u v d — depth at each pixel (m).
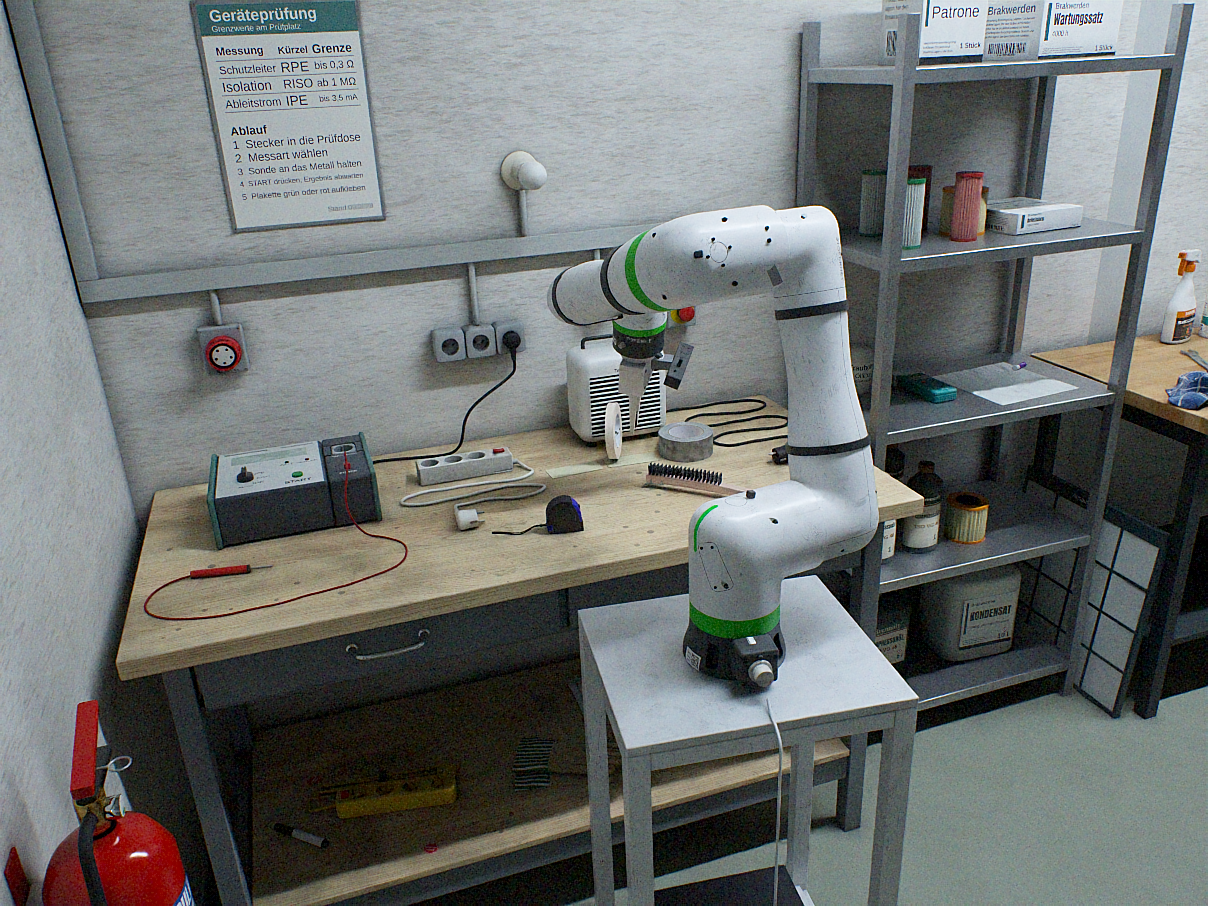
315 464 1.945
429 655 1.750
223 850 1.758
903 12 2.073
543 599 1.787
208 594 1.689
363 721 2.375
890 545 2.421
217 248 1.988
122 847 1.094
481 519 1.918
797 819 1.822
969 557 2.453
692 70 2.177
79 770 1.076
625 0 2.076
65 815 1.306
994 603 2.655
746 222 1.302
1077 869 2.168
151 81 1.846
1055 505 2.782
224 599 1.670
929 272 2.578
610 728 2.311
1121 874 2.150
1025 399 2.360
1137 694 2.638
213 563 1.794
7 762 1.130
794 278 1.365
